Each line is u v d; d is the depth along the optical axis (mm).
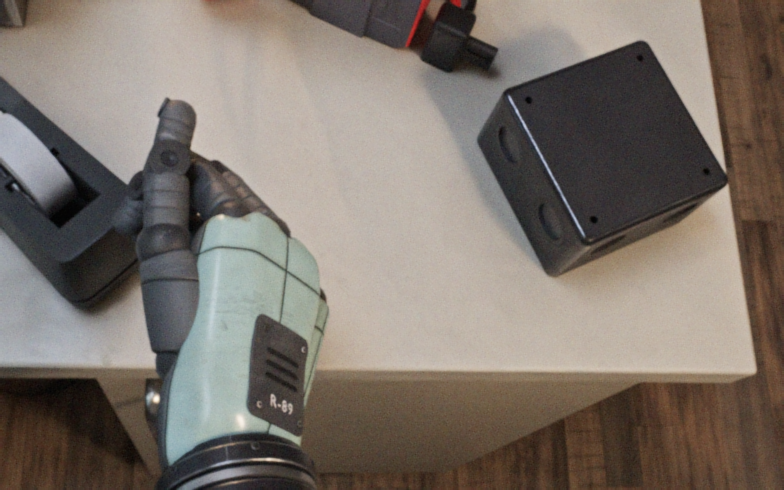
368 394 753
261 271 378
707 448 1505
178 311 364
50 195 493
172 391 355
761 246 1639
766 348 1578
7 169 495
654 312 579
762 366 1566
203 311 364
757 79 1753
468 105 605
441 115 600
